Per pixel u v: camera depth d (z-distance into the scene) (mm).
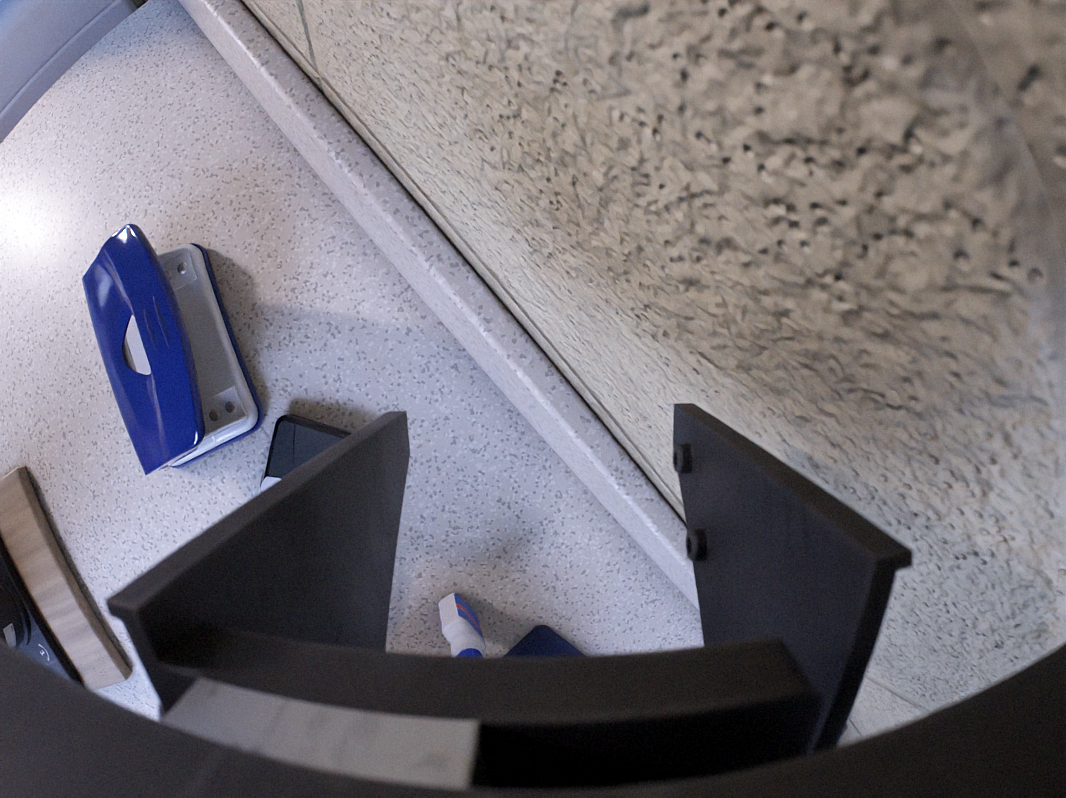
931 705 143
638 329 138
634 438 228
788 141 55
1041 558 56
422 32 98
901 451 78
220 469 281
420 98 130
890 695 181
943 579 89
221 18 176
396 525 93
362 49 130
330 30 135
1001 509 61
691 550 81
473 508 333
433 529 326
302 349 295
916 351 61
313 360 298
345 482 70
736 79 53
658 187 84
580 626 362
